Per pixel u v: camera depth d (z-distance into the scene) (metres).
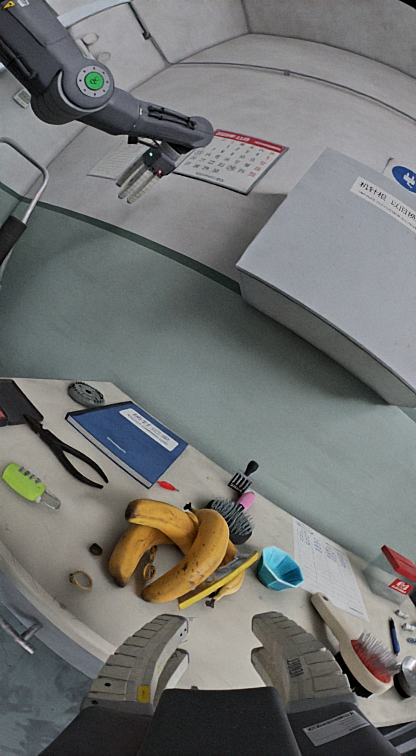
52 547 0.186
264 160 0.644
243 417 0.670
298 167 0.624
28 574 0.143
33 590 0.133
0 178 0.740
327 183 0.409
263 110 0.642
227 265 0.681
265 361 0.658
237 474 0.568
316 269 0.422
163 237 0.728
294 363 0.641
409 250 0.371
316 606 0.278
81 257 0.802
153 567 0.228
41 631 0.171
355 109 0.539
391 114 0.489
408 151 0.502
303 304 0.433
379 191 0.379
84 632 0.125
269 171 0.648
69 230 0.825
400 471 0.563
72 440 0.368
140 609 0.178
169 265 0.721
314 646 0.072
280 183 0.641
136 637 0.092
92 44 0.350
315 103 0.584
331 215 0.411
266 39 0.594
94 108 0.186
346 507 0.599
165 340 0.721
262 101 0.641
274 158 0.636
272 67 0.579
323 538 0.571
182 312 0.710
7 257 0.734
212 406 0.689
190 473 0.524
